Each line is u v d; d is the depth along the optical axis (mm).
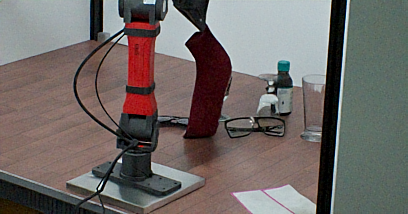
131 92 2420
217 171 2599
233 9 3292
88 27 3589
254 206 2417
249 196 2467
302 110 3029
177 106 3021
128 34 2387
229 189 2502
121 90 3132
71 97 3059
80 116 2918
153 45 2418
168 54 3472
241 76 3296
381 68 2094
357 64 2013
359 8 1973
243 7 3270
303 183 2551
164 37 3466
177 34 3434
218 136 2816
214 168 2615
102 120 2895
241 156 2694
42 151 2676
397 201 2285
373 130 2124
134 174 2451
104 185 2387
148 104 2424
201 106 2782
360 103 2056
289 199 2456
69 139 2758
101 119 2902
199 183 2498
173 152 2702
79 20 3547
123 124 2442
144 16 2377
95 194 2386
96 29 3578
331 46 1982
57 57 3408
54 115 2917
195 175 2525
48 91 3100
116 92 3114
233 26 3306
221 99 2788
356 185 2116
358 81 2030
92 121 2885
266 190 2499
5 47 3310
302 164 2660
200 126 2781
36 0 3372
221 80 2776
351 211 2123
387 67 2114
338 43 1972
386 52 2097
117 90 3130
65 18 3492
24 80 3184
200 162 2647
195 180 2497
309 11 3145
